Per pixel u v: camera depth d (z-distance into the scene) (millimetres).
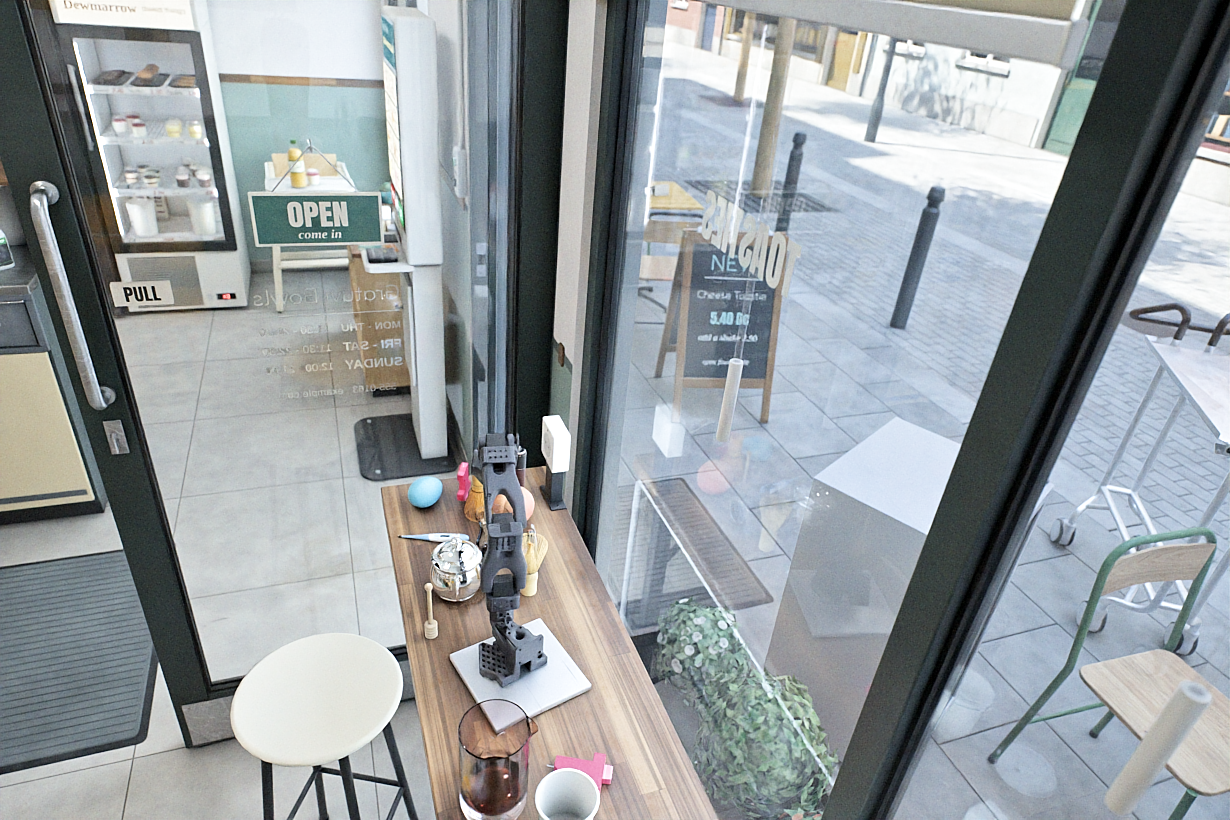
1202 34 472
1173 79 482
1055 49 483
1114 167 517
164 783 2017
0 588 2526
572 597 1386
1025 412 606
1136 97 499
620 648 1293
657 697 1214
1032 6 501
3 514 2773
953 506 689
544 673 1221
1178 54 474
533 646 1176
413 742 2184
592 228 1517
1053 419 610
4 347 2453
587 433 1718
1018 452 626
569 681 1211
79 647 2355
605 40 1347
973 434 658
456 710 1160
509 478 1186
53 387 2556
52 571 2612
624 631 1327
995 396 632
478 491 1519
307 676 1546
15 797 1951
